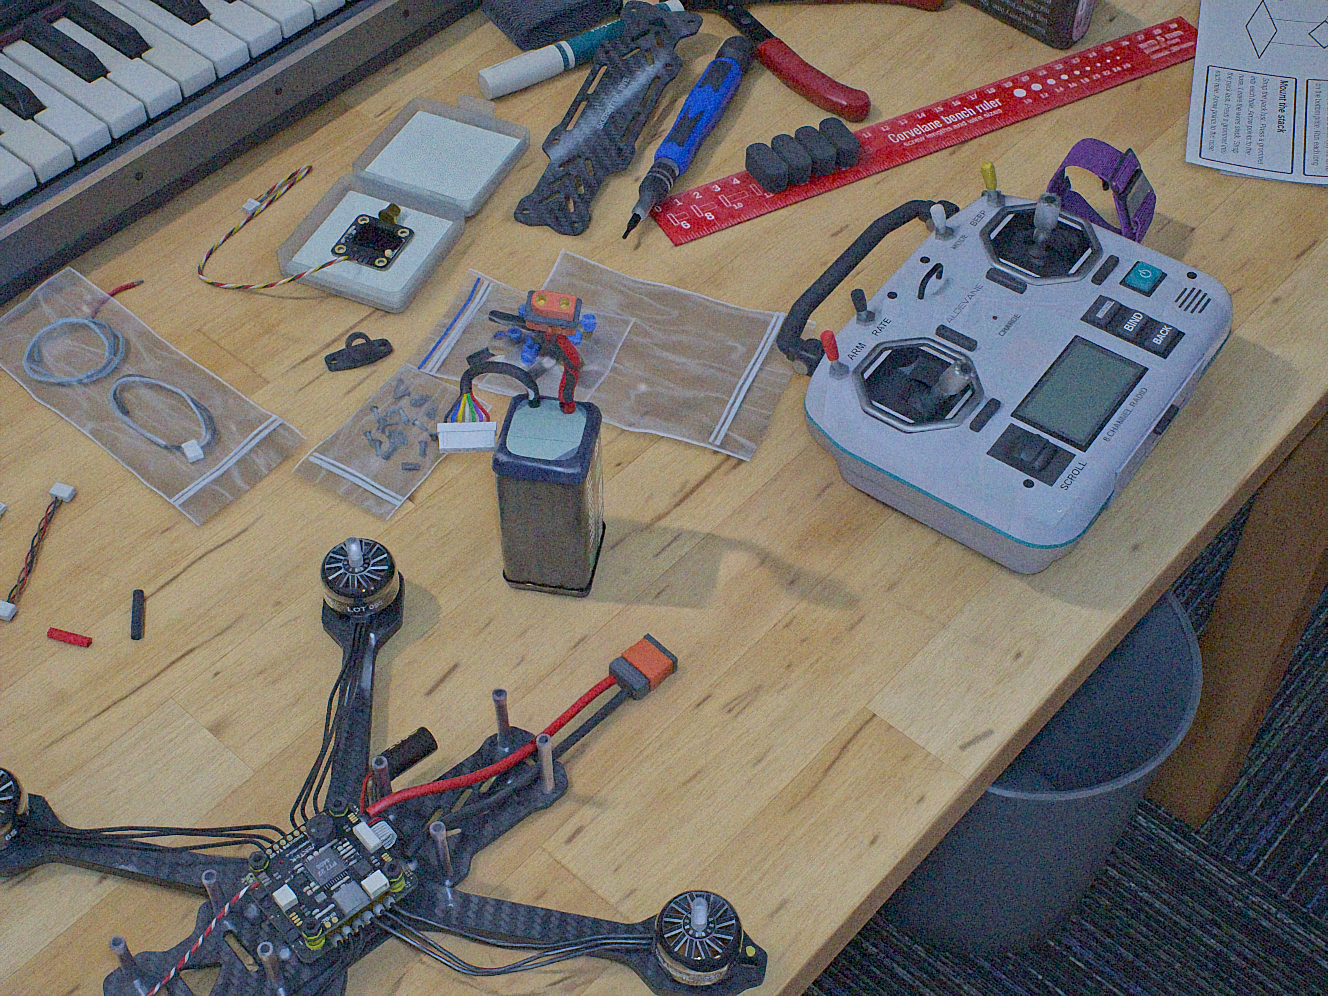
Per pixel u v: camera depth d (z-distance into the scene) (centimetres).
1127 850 143.8
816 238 81.1
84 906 60.0
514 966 57.3
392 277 78.5
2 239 75.9
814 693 65.5
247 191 83.0
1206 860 143.3
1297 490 115.7
